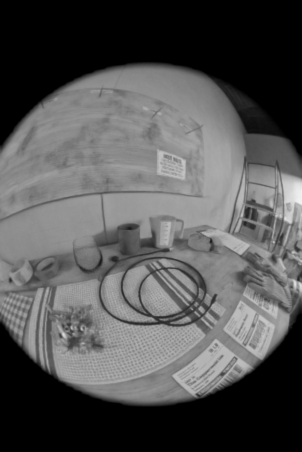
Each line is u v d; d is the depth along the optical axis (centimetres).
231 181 86.9
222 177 72.1
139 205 43.8
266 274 15.2
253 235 161.7
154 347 8.7
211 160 56.5
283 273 11.5
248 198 157.3
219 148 56.8
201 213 70.3
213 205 76.8
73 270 23.6
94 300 16.2
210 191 67.6
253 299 11.9
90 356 5.3
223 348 5.5
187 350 7.4
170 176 43.6
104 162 28.2
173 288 20.6
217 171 64.8
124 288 20.4
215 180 67.0
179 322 12.7
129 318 13.7
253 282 15.5
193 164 47.5
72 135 16.6
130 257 31.8
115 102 14.9
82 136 19.0
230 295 15.9
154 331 11.5
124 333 10.8
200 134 40.5
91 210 34.3
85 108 11.3
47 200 22.1
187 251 36.3
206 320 12.0
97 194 33.3
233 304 13.4
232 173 83.7
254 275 16.9
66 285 17.7
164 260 30.8
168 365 5.5
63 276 20.5
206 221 78.6
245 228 181.9
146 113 23.5
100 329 10.6
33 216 21.0
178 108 26.9
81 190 28.2
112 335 10.1
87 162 25.1
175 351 7.6
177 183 47.2
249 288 15.4
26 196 15.7
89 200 32.5
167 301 17.4
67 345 5.1
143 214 46.5
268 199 105.2
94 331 9.9
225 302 14.7
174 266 28.5
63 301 13.4
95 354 5.9
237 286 17.7
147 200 44.8
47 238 27.3
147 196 44.0
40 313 7.8
